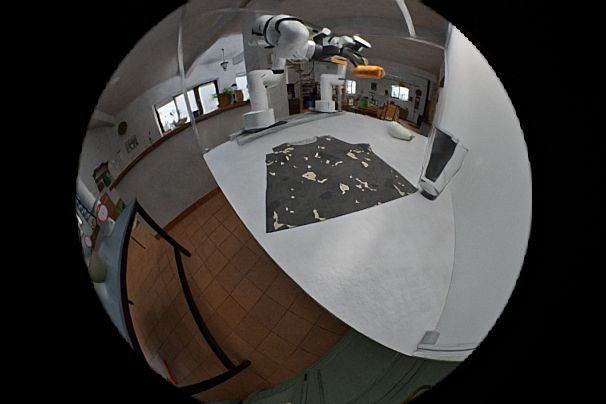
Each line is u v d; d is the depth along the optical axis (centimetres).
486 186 6.9
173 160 88.6
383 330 8.1
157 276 62.7
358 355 21.0
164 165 81.8
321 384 12.3
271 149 41.3
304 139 46.1
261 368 30.1
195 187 122.6
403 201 22.1
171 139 77.3
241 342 44.0
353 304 11.4
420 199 22.1
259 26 15.0
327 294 12.7
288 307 66.4
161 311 37.7
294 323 58.2
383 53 227.7
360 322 9.6
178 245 76.1
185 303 55.0
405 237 16.7
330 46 20.0
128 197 50.4
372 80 599.3
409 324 7.4
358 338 33.0
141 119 140.4
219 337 42.8
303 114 76.4
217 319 53.5
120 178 35.3
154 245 88.4
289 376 26.9
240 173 32.1
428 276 11.3
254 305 66.3
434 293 9.0
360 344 27.3
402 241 16.3
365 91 694.2
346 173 28.9
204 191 134.4
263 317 60.4
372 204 21.9
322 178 27.9
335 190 25.0
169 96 194.6
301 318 60.7
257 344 44.9
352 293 12.4
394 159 34.5
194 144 100.8
